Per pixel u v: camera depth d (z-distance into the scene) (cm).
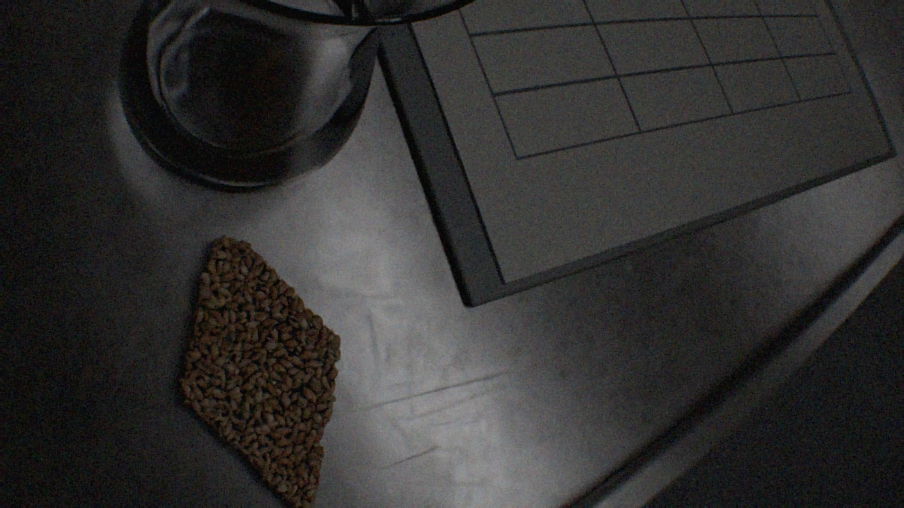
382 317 17.1
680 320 20.7
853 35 29.9
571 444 18.3
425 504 16.4
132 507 13.7
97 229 14.8
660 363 20.0
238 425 14.6
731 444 135.2
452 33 19.4
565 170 19.7
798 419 144.9
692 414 19.8
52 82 15.0
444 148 18.5
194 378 14.5
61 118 15.0
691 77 22.9
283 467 14.8
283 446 14.9
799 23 27.0
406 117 18.4
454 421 17.2
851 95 27.4
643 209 20.5
